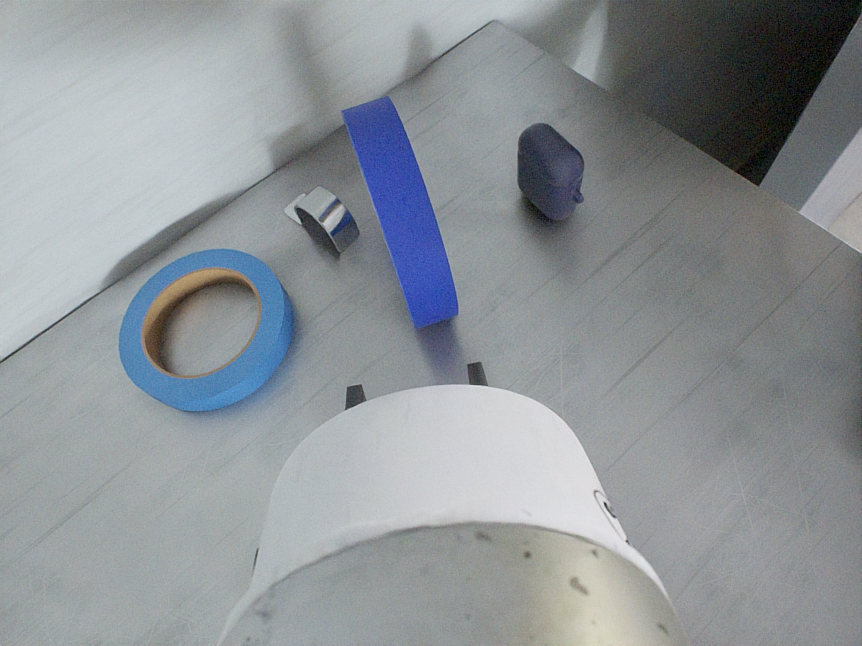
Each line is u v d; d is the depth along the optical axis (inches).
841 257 13.59
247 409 13.44
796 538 11.03
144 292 14.39
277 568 3.25
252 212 16.11
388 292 14.47
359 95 17.11
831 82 15.74
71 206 13.40
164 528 12.40
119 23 11.55
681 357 12.90
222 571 11.87
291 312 14.34
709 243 14.13
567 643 2.54
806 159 17.87
